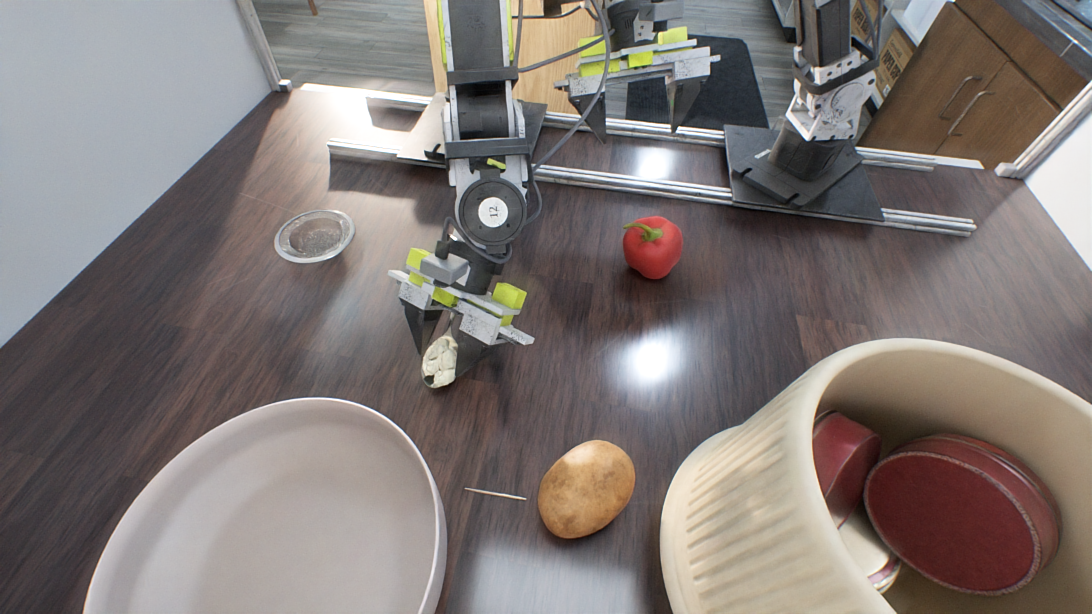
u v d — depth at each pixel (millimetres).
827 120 708
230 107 905
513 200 430
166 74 765
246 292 663
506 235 437
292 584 437
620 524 480
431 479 425
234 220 755
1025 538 305
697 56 572
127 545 406
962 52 1486
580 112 603
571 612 433
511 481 505
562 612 433
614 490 440
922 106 1634
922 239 748
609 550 465
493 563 457
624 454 465
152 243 720
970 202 807
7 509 481
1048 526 309
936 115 1560
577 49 521
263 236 733
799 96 730
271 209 772
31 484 497
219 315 637
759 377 589
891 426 411
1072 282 695
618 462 456
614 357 604
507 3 473
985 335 633
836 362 314
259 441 496
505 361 598
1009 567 314
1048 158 806
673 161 869
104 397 560
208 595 431
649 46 558
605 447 467
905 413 391
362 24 3298
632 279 687
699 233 750
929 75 1622
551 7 571
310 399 472
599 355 606
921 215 753
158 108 761
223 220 754
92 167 676
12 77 569
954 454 335
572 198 800
